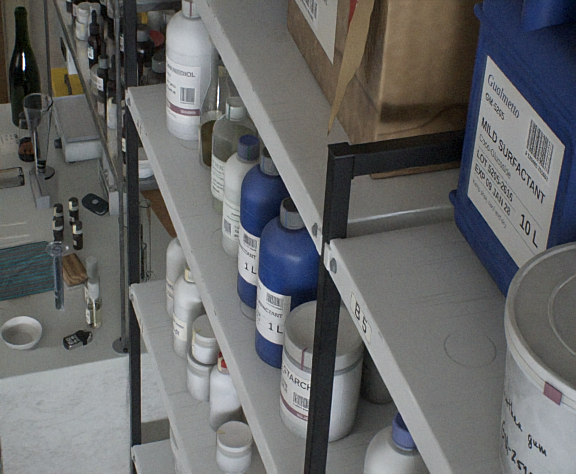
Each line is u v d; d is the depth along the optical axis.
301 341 1.728
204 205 2.189
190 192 2.215
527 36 1.213
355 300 1.346
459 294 1.344
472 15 1.415
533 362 1.038
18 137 3.520
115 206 3.262
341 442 1.789
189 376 2.440
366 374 1.829
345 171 1.365
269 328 1.860
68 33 3.156
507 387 1.110
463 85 1.459
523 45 1.218
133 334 2.770
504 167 1.283
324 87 1.619
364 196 1.468
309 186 1.477
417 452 1.492
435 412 1.211
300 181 1.485
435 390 1.234
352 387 1.755
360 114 1.501
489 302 1.337
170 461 2.900
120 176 2.675
